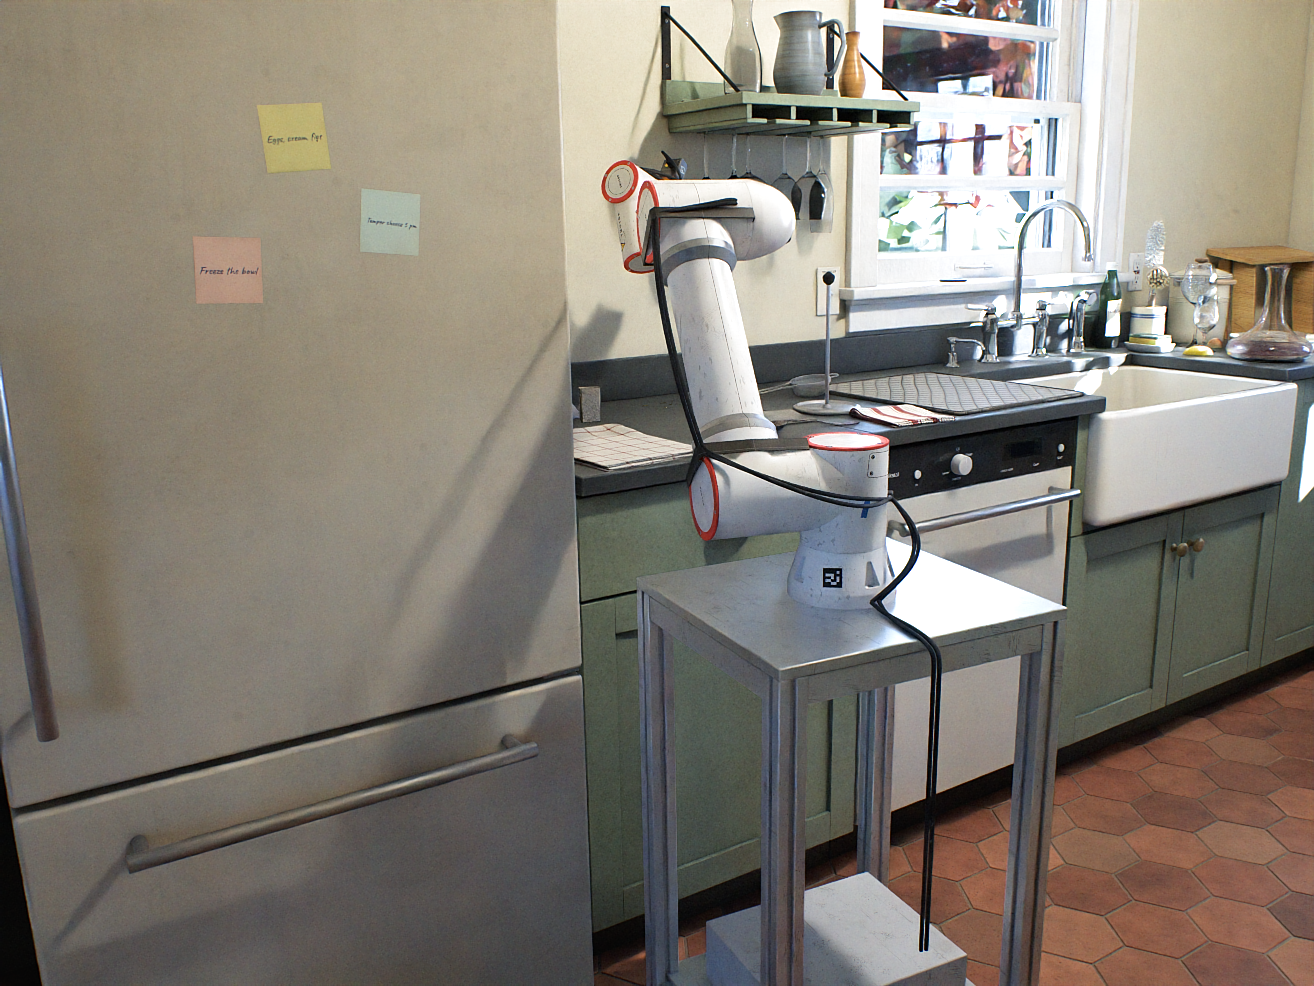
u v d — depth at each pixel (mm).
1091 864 2309
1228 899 2180
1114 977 1962
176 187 1269
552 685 1669
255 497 1383
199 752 1404
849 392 2476
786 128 2385
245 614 1403
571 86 2296
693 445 1501
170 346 1298
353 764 1520
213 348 1323
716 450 1440
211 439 1342
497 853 1671
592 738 1868
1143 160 3313
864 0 2632
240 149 1298
